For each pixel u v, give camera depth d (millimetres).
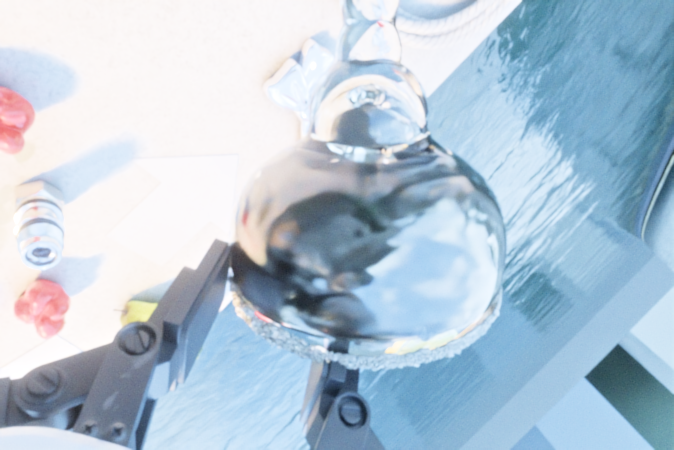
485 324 127
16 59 237
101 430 82
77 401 91
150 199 345
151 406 109
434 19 410
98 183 311
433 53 438
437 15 409
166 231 374
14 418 85
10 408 86
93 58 260
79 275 349
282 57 338
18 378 91
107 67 268
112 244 350
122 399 88
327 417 103
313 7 327
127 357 95
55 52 246
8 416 85
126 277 380
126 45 266
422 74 448
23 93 249
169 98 304
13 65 238
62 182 295
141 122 303
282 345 119
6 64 235
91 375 94
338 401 107
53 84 255
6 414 84
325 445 96
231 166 373
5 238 294
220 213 399
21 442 70
